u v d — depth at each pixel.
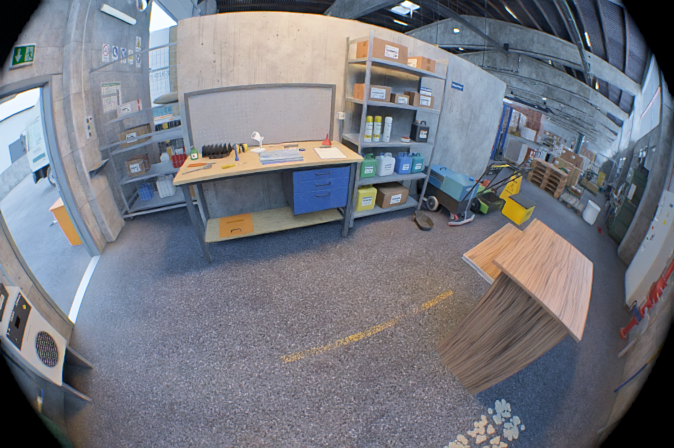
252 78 1.639
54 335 0.368
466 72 2.370
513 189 3.120
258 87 1.660
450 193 2.513
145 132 1.915
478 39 10.079
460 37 11.365
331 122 2.097
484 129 3.133
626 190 1.836
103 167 1.633
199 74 1.423
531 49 6.839
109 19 0.979
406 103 1.984
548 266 0.711
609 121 7.965
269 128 1.913
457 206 2.468
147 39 2.253
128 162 1.950
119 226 1.963
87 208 1.423
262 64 1.600
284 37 1.522
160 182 2.343
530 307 0.620
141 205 2.267
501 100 2.933
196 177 1.337
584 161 13.316
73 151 1.104
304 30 1.539
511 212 2.761
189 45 1.233
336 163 1.775
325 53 1.735
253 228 1.990
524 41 6.989
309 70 1.784
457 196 2.414
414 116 2.459
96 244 1.524
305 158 1.699
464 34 10.916
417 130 2.163
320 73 1.836
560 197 3.736
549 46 5.553
